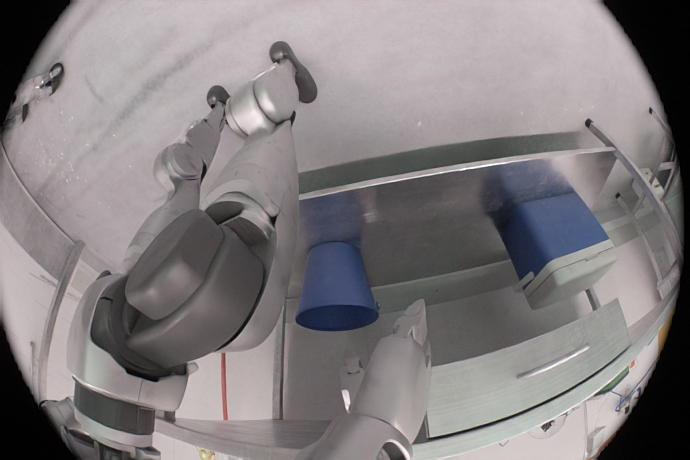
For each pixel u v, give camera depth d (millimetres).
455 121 751
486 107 702
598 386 203
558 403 228
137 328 135
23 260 654
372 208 755
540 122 722
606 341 251
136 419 118
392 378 142
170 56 520
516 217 778
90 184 822
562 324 867
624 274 830
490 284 1123
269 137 298
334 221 794
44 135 546
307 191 979
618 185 959
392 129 780
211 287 137
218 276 142
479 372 322
